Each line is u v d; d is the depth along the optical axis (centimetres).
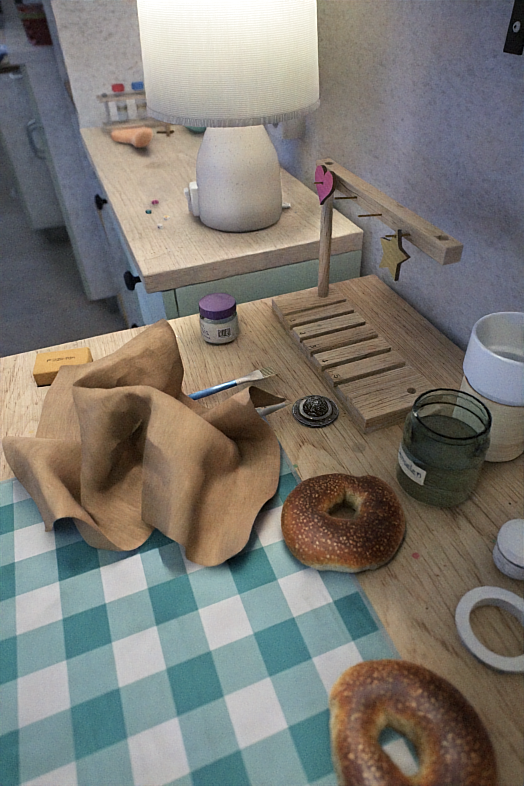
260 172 72.6
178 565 41.7
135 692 34.7
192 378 59.8
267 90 61.2
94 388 43.5
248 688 34.8
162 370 49.9
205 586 40.3
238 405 45.4
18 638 37.7
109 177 97.1
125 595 39.9
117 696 34.6
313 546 39.7
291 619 38.2
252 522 41.2
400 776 28.8
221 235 76.9
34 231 274.1
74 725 33.4
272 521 44.7
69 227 184.6
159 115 65.4
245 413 45.5
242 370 60.7
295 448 51.2
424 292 69.4
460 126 55.6
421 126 61.4
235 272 73.2
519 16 45.3
